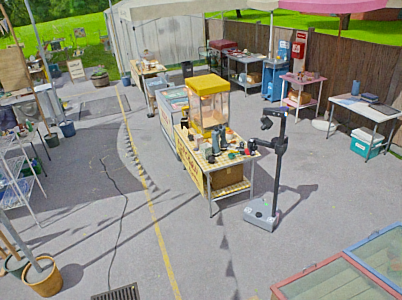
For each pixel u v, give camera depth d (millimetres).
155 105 6108
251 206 2838
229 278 2304
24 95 8025
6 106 5673
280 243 2578
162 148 4406
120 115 5847
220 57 6947
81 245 2753
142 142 4652
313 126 4589
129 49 8452
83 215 3156
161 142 4593
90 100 6943
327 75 4639
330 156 3791
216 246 2615
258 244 2592
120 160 4185
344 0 2580
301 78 4386
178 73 8610
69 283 2349
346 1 2555
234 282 2266
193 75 8242
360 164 3555
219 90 2812
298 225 2753
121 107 6280
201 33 9031
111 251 2662
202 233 2771
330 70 4535
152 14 4686
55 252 2681
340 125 4579
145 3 4632
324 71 4683
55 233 2922
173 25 8576
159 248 2651
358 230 2596
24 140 3549
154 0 4730
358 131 3703
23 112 5690
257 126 4814
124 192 3475
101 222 3032
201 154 2784
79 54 13866
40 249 2720
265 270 2339
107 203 3313
